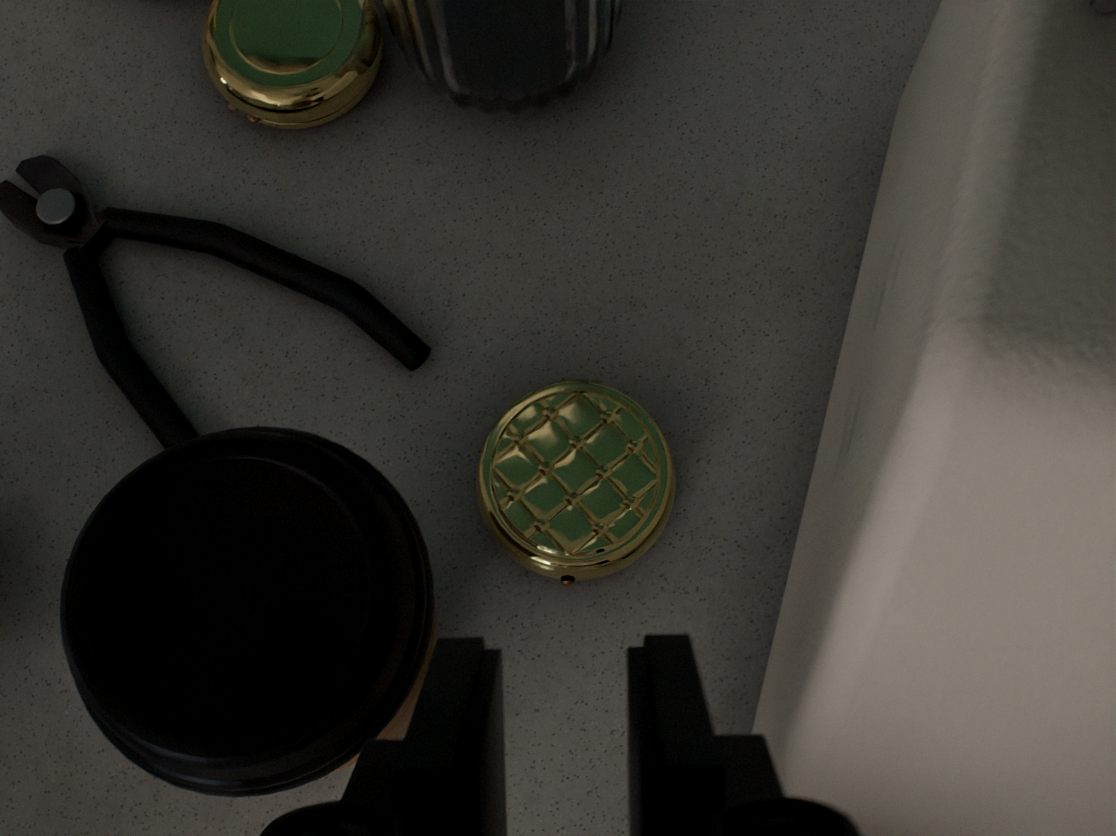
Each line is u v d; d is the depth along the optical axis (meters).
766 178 0.366
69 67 0.384
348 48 0.363
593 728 0.327
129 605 0.231
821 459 0.311
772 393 0.349
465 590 0.337
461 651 0.146
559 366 0.353
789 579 0.314
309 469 0.237
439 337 0.357
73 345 0.359
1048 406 0.193
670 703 0.129
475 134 0.373
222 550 0.234
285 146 0.374
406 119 0.375
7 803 0.326
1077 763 0.224
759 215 0.363
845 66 0.375
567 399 0.334
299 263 0.354
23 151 0.376
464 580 0.338
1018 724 0.222
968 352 0.195
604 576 0.337
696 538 0.339
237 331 0.359
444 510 0.343
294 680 0.228
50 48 0.386
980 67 0.215
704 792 0.115
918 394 0.201
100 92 0.381
